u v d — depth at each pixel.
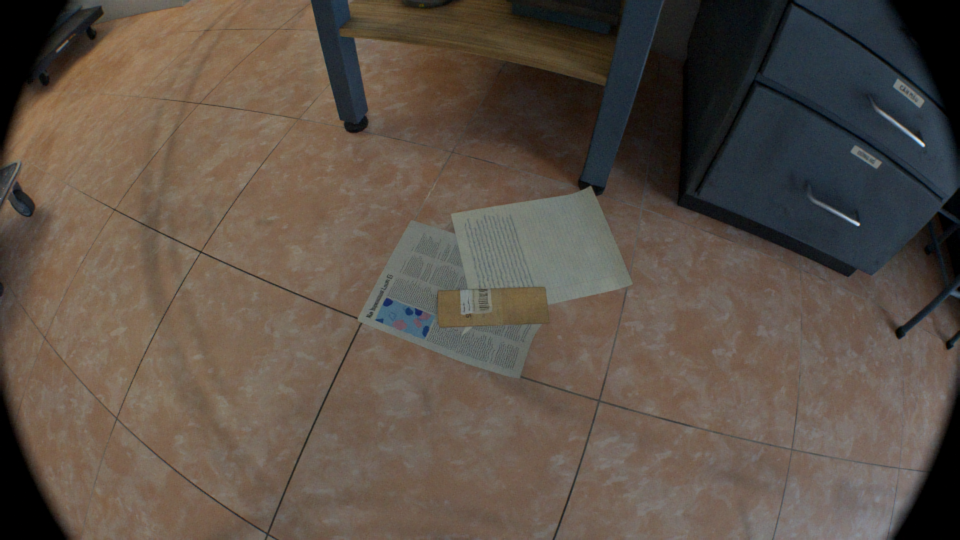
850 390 0.649
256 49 1.162
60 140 1.034
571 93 1.023
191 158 0.923
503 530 0.566
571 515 0.577
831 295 0.759
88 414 0.595
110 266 0.767
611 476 0.605
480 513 0.579
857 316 0.732
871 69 0.372
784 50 0.438
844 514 0.521
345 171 0.887
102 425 0.590
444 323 0.723
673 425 0.642
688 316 0.737
